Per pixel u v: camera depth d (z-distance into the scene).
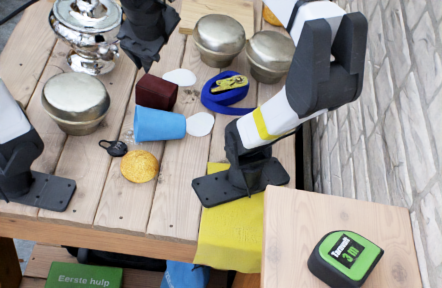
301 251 0.639
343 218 0.685
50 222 0.948
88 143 1.054
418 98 0.759
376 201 0.849
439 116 0.680
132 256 1.277
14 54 1.166
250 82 1.271
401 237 0.684
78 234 0.988
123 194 0.994
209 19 1.241
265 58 1.204
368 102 0.977
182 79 1.223
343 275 0.587
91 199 0.973
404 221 0.702
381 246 0.669
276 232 0.650
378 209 0.707
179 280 1.171
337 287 0.602
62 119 0.994
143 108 1.057
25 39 1.203
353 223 0.683
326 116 1.279
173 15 0.906
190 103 1.184
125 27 0.901
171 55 1.274
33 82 1.126
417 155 0.731
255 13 1.454
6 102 0.786
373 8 1.053
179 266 1.154
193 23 1.338
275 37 1.248
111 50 1.055
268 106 0.844
